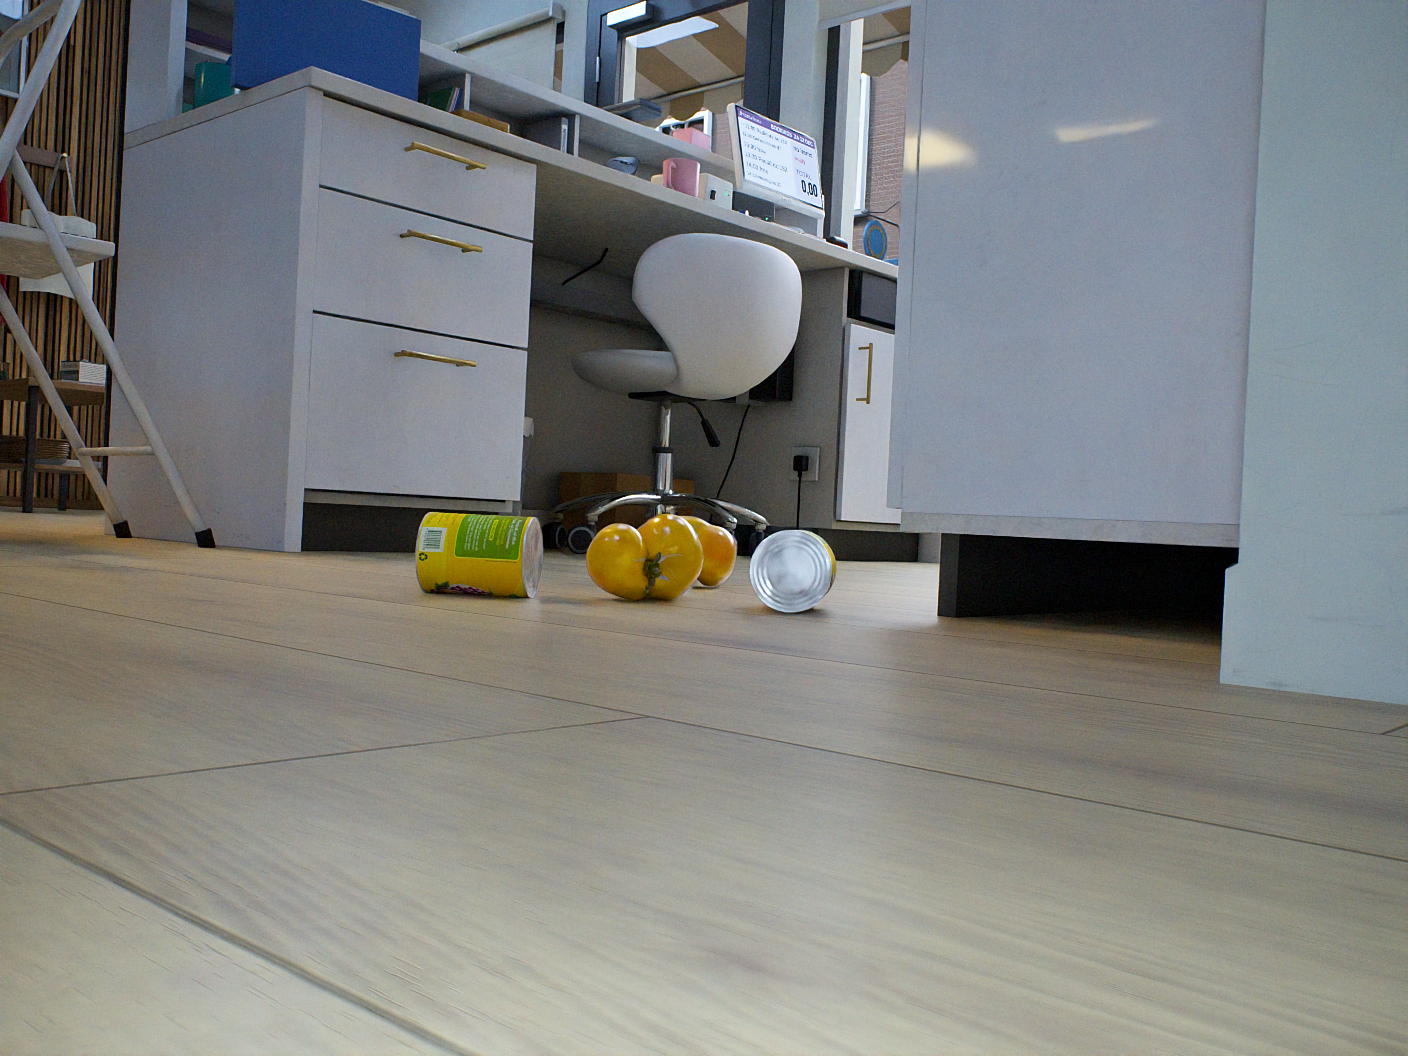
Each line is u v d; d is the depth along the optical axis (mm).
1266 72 727
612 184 2464
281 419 1989
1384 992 226
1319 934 258
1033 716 556
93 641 662
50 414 5622
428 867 275
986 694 626
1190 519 1047
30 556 1474
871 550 3331
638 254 3101
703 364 2659
